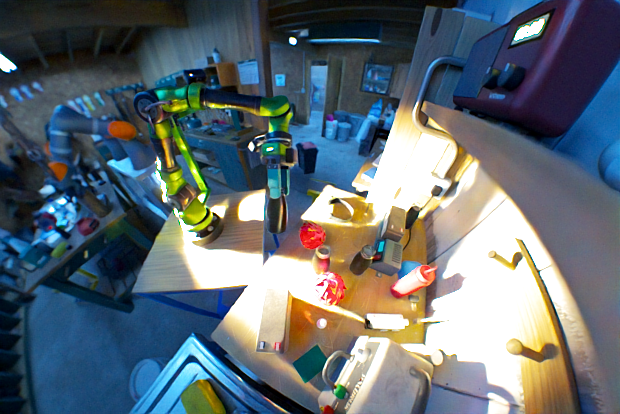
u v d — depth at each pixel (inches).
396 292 16.40
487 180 13.20
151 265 17.99
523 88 3.37
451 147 17.25
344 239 23.34
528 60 2.90
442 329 11.80
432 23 9.85
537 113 3.37
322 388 10.53
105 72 55.07
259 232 24.49
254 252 21.78
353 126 152.26
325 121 150.32
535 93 3.08
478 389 5.54
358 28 63.71
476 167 15.76
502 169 2.62
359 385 6.47
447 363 9.01
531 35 2.49
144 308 36.04
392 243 19.68
